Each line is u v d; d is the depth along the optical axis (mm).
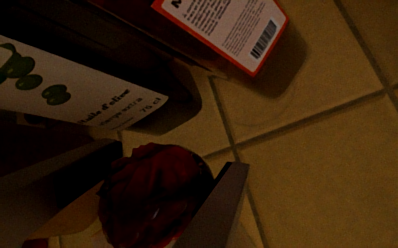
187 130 262
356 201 187
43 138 263
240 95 242
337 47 209
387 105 187
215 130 248
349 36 206
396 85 187
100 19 288
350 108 198
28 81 153
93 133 325
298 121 215
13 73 145
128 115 217
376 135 188
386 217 177
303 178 206
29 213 80
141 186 87
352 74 201
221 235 64
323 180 199
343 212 190
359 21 204
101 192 101
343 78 204
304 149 209
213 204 75
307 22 223
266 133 225
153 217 87
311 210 200
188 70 273
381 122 187
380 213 179
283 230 207
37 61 144
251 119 233
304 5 227
